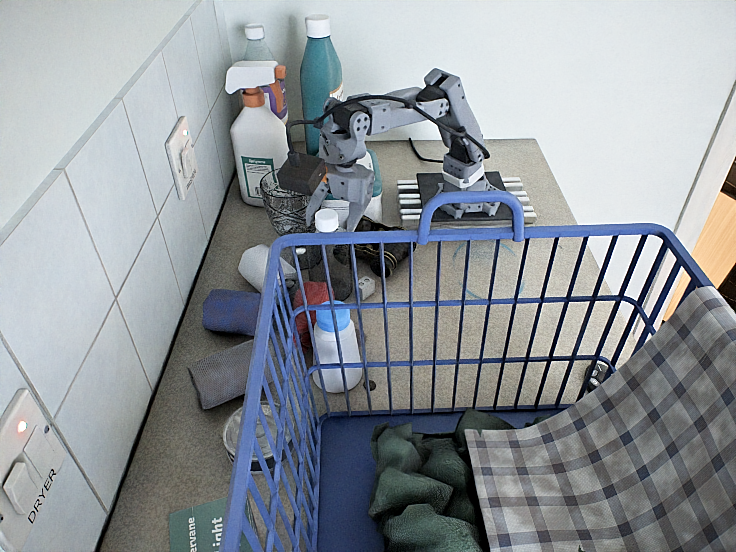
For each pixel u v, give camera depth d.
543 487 0.515
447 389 0.692
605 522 0.481
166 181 0.743
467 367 0.718
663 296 0.527
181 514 0.455
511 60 1.099
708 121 1.180
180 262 0.793
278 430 0.454
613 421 0.521
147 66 0.687
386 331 0.588
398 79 1.123
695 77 1.122
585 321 0.593
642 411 0.498
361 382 0.702
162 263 0.726
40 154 0.479
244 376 0.658
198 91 0.885
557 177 1.262
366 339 0.757
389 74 1.116
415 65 1.105
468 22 1.055
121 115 0.613
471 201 0.509
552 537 0.472
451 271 0.864
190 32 0.850
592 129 1.190
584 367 0.716
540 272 0.860
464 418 0.596
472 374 0.709
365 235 0.526
